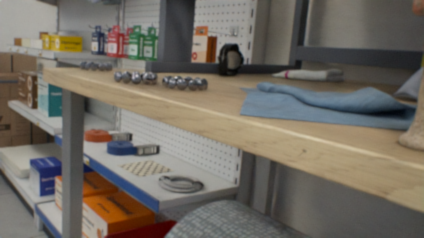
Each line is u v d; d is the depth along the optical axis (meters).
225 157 1.401
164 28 0.877
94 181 1.857
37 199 1.965
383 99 0.407
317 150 0.307
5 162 2.472
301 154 0.319
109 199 1.657
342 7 1.061
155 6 1.704
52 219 1.759
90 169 2.125
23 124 2.813
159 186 1.292
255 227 0.846
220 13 1.374
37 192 2.023
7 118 2.745
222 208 0.935
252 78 0.888
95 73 0.779
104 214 1.511
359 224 1.062
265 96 0.512
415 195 0.250
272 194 1.250
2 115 2.723
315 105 0.466
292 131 0.328
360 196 1.054
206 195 1.268
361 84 0.898
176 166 1.515
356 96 0.437
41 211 1.824
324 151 0.302
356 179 0.282
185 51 0.918
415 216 0.944
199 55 1.238
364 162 0.276
